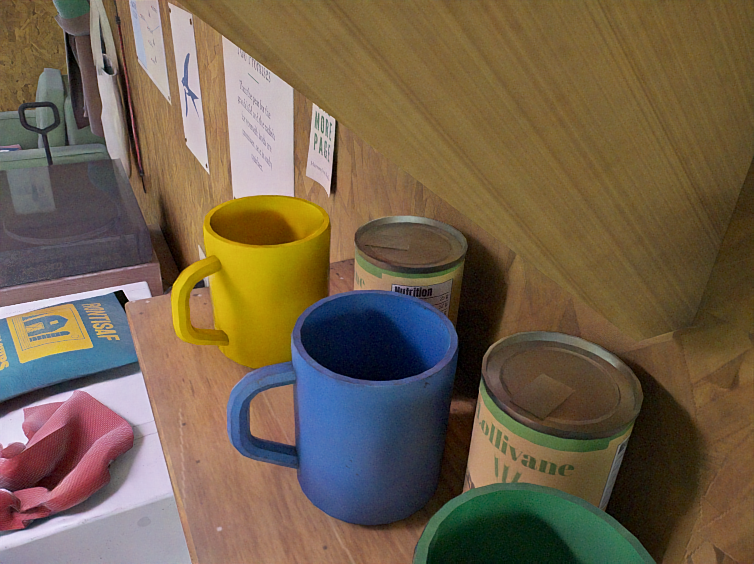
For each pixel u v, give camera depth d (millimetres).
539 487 233
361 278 379
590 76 177
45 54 3442
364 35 143
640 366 295
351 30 141
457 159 171
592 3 166
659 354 283
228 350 430
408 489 317
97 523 662
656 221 221
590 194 200
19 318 857
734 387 253
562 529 236
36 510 646
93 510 665
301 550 315
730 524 267
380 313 349
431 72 155
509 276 374
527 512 238
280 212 452
